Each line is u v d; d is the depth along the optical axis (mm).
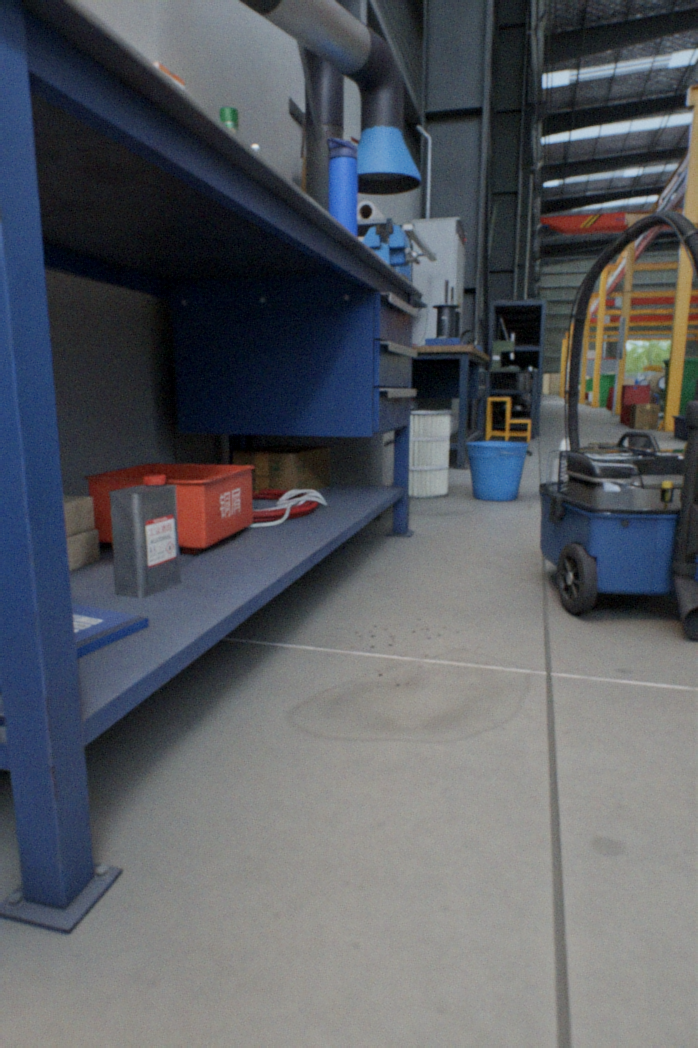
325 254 1400
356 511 1919
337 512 1903
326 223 1323
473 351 4374
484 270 8942
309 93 2521
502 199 14692
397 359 2126
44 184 1075
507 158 14512
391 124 2435
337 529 1672
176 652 890
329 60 2225
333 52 2180
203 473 1641
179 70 2174
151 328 2100
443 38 6369
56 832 661
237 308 1967
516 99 14251
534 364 12621
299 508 1815
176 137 818
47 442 616
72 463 1775
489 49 6288
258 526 1701
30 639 623
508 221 14745
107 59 667
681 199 11405
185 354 2037
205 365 2027
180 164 830
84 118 685
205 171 892
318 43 2120
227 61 2489
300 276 1896
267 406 2000
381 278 1898
